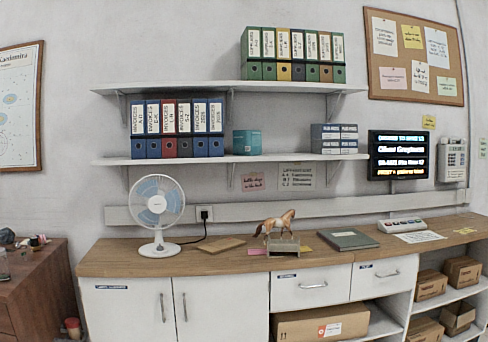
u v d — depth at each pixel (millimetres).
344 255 1503
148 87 1538
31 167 1677
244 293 1468
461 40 2011
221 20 1774
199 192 1850
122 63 1722
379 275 1562
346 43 1887
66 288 1659
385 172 1878
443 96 2002
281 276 1484
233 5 1774
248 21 1796
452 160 1965
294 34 1606
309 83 1624
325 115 1910
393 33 1908
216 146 1607
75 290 1798
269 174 1896
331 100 1907
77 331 1403
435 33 1953
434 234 1704
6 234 1544
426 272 1900
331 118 1917
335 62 1646
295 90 1774
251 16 1795
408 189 2038
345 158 1688
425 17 1950
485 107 2091
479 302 1920
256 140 1688
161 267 1395
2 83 1596
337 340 1625
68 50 1666
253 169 1880
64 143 1716
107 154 1758
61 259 1643
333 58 1644
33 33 1617
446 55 1980
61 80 1678
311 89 1724
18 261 1329
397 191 2027
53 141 1705
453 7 1980
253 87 1654
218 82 1562
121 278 1383
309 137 1909
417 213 2067
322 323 1605
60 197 1740
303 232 1891
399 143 1875
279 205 1890
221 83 1564
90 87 1477
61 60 1666
